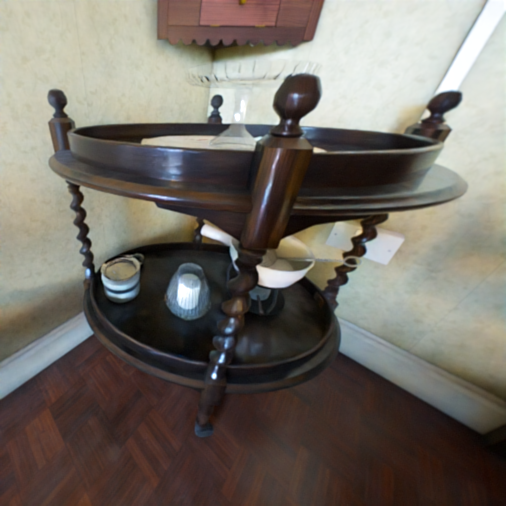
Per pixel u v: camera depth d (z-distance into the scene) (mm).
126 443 581
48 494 505
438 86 468
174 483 521
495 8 390
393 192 246
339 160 242
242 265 280
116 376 724
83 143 331
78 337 805
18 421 620
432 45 456
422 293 600
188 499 500
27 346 674
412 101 499
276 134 201
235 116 788
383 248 596
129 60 563
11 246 534
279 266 597
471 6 413
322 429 610
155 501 497
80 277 723
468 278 532
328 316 556
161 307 601
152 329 543
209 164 257
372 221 470
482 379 576
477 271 519
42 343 705
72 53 471
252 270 287
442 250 547
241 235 262
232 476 531
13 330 624
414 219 562
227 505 493
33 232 558
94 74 517
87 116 543
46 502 495
